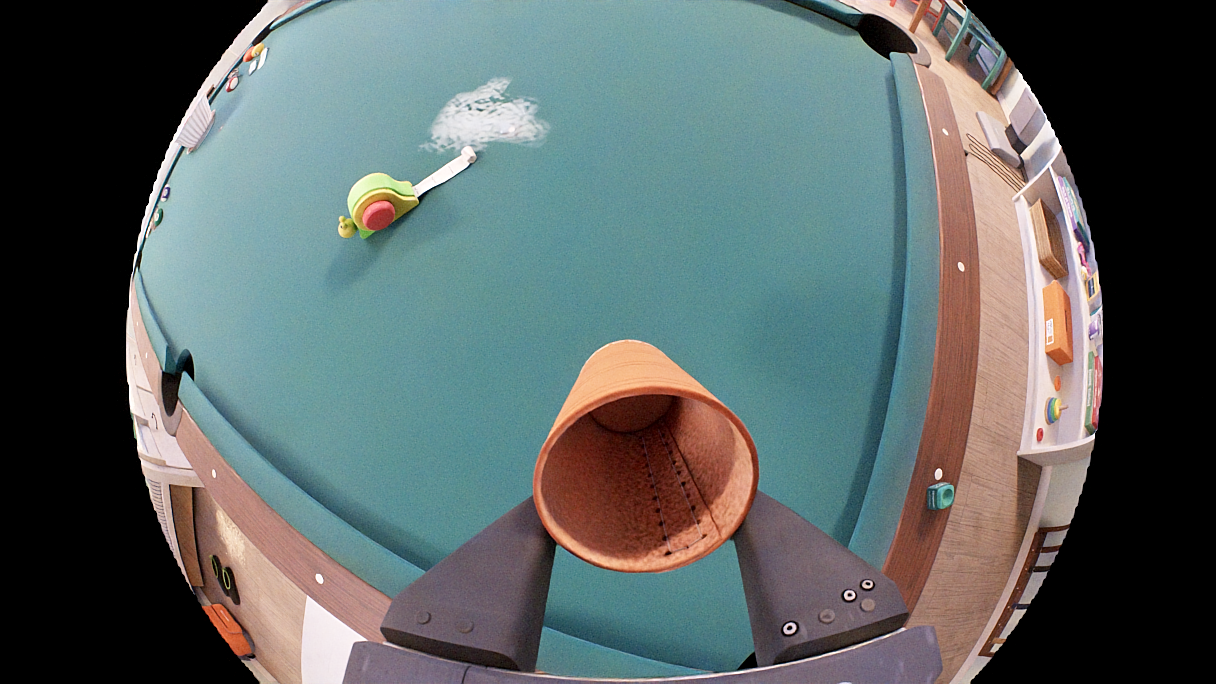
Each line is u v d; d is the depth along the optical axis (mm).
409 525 376
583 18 527
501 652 77
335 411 404
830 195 439
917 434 338
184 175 566
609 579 360
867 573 88
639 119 469
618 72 491
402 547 370
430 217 450
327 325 427
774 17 524
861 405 385
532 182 453
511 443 392
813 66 493
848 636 73
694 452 168
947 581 951
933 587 954
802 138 459
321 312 432
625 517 151
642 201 442
